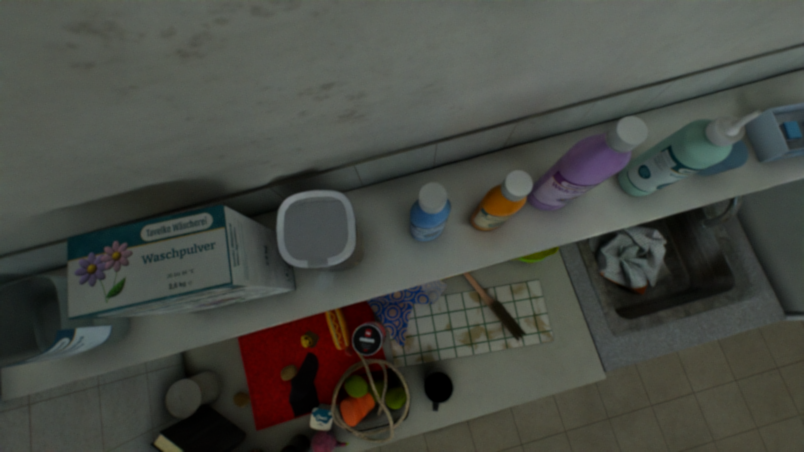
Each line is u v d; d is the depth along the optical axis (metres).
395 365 1.090
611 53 0.483
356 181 0.666
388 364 1.040
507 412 1.882
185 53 0.298
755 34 0.544
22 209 0.461
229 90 0.354
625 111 0.694
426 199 0.454
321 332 1.114
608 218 0.668
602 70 0.523
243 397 1.046
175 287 0.417
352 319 1.121
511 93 0.515
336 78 0.380
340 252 0.515
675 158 0.535
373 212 0.680
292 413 1.066
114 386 0.853
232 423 1.064
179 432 0.903
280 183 0.590
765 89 0.717
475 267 0.654
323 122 0.455
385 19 0.321
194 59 0.306
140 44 0.278
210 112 0.378
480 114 0.553
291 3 0.280
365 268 0.657
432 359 1.091
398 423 1.001
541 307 1.117
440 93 0.464
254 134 0.439
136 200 0.520
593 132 0.705
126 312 0.454
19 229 0.509
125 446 0.839
